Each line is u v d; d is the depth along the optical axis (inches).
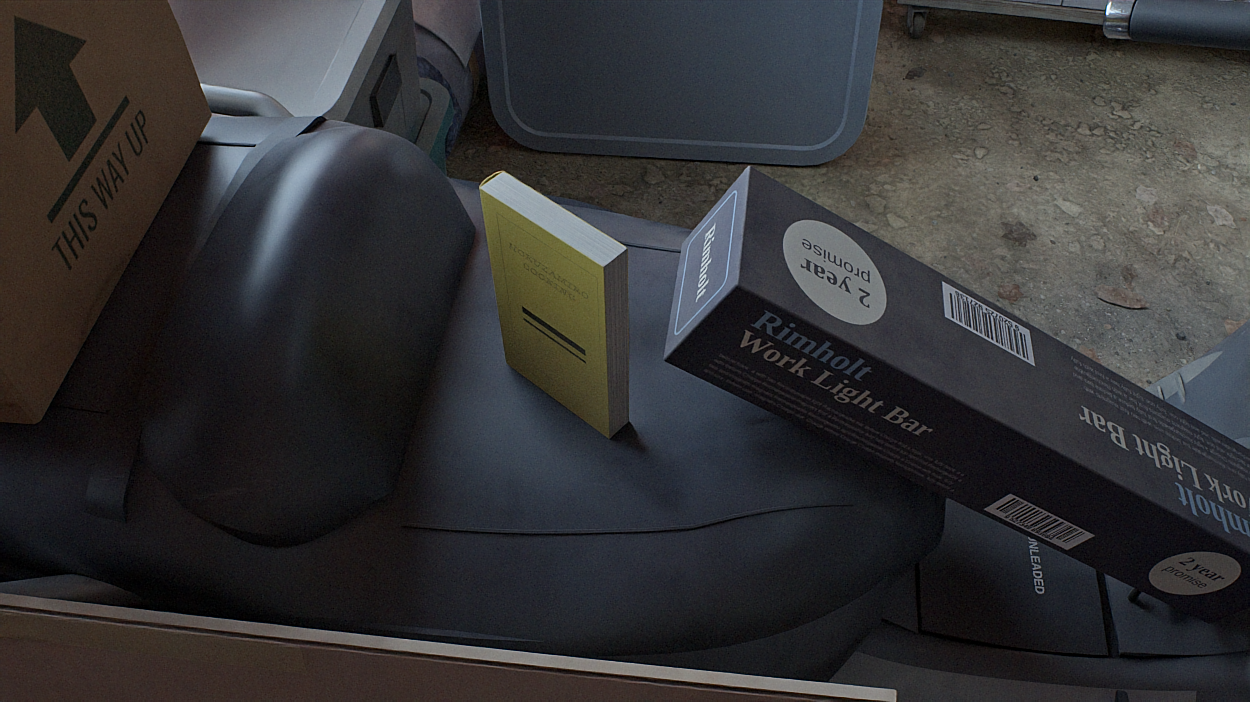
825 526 28.71
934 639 35.04
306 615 26.75
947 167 83.80
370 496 27.51
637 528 27.73
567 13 78.24
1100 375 32.34
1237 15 28.30
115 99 28.25
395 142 32.23
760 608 27.79
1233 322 72.12
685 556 27.46
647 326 32.10
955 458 29.66
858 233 29.77
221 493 25.35
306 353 26.06
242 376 25.31
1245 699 32.92
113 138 28.26
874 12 75.05
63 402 26.53
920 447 29.51
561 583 27.31
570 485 28.50
